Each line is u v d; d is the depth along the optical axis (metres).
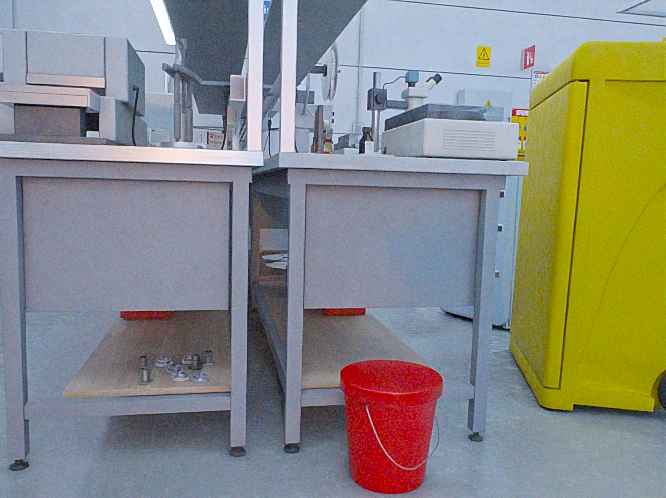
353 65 5.400
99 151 1.469
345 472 1.596
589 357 2.072
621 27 5.884
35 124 1.475
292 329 1.659
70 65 1.657
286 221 4.763
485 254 1.749
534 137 2.544
